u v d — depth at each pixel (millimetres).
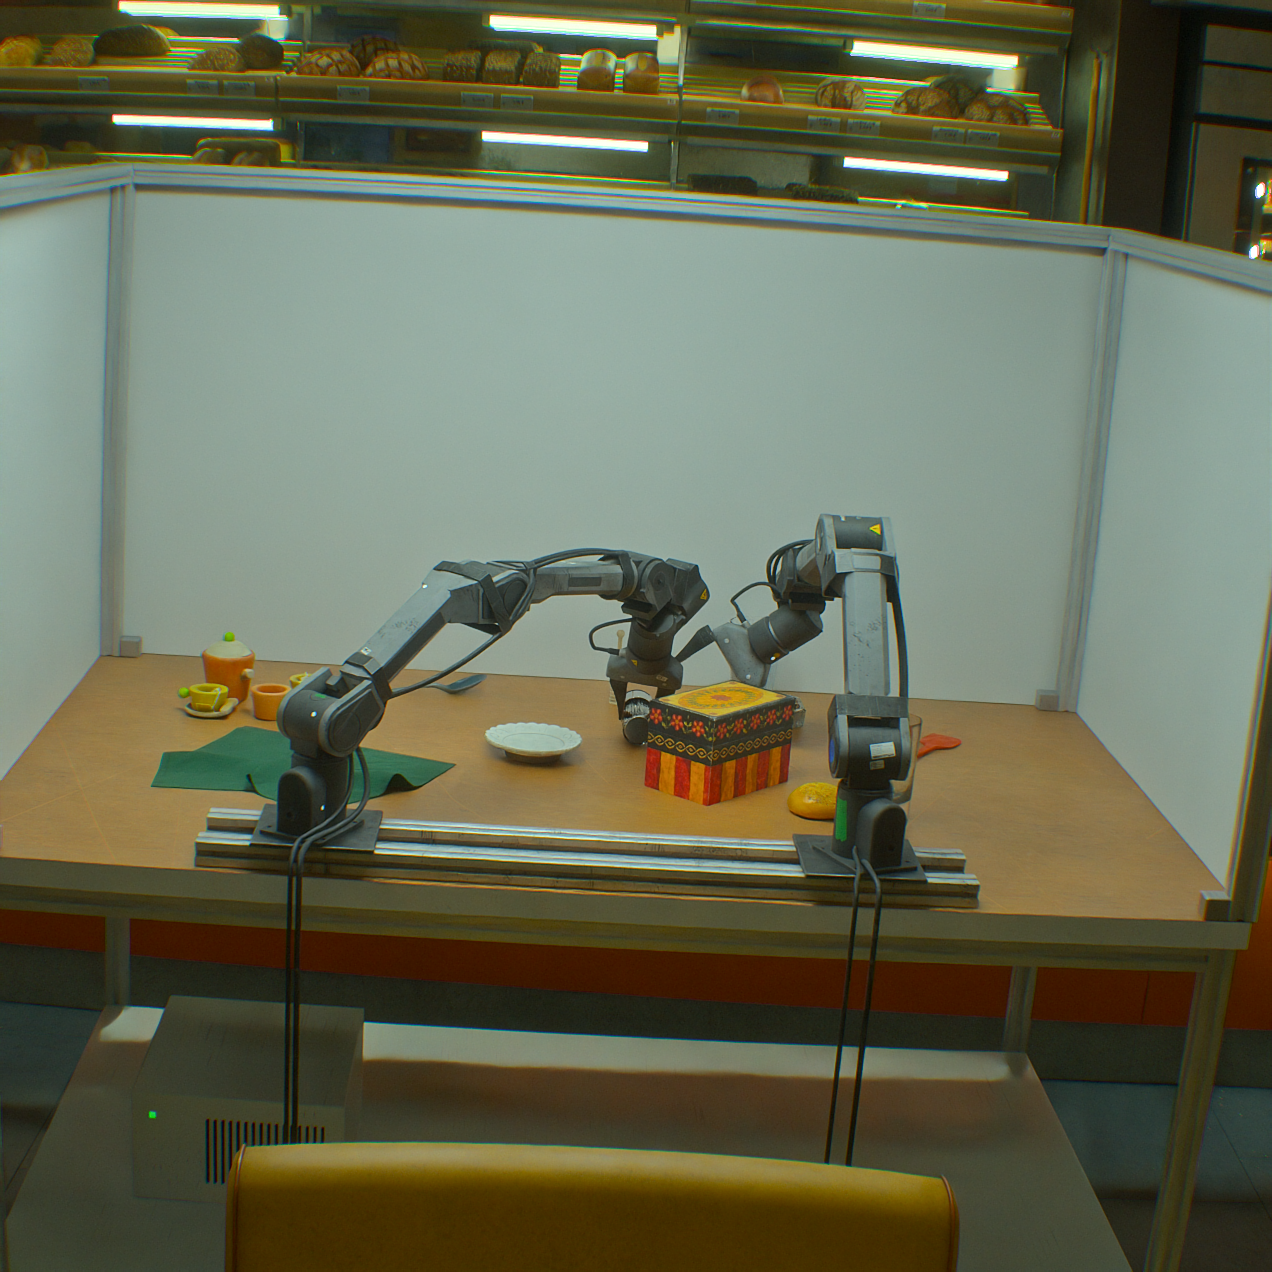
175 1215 2688
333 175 3022
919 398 3164
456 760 2809
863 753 2380
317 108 5905
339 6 6218
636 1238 1594
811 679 3265
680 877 2378
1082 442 3189
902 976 3759
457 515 3182
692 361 3139
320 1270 1569
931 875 2409
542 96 5847
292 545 3184
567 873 2377
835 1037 3810
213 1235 2648
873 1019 3801
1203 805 2617
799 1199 1598
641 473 3177
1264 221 6150
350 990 3799
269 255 3076
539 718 3029
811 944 2409
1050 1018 3776
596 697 3158
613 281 3105
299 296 3093
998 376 3160
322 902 2357
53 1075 3542
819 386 3155
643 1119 3072
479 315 3110
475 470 3167
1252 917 2405
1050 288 3130
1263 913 3724
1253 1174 3485
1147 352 2970
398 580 3203
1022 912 2397
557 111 5867
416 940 3752
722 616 3236
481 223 3077
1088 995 3765
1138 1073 3823
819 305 3125
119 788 2592
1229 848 2507
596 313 3116
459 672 3240
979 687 3278
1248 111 5420
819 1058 3319
